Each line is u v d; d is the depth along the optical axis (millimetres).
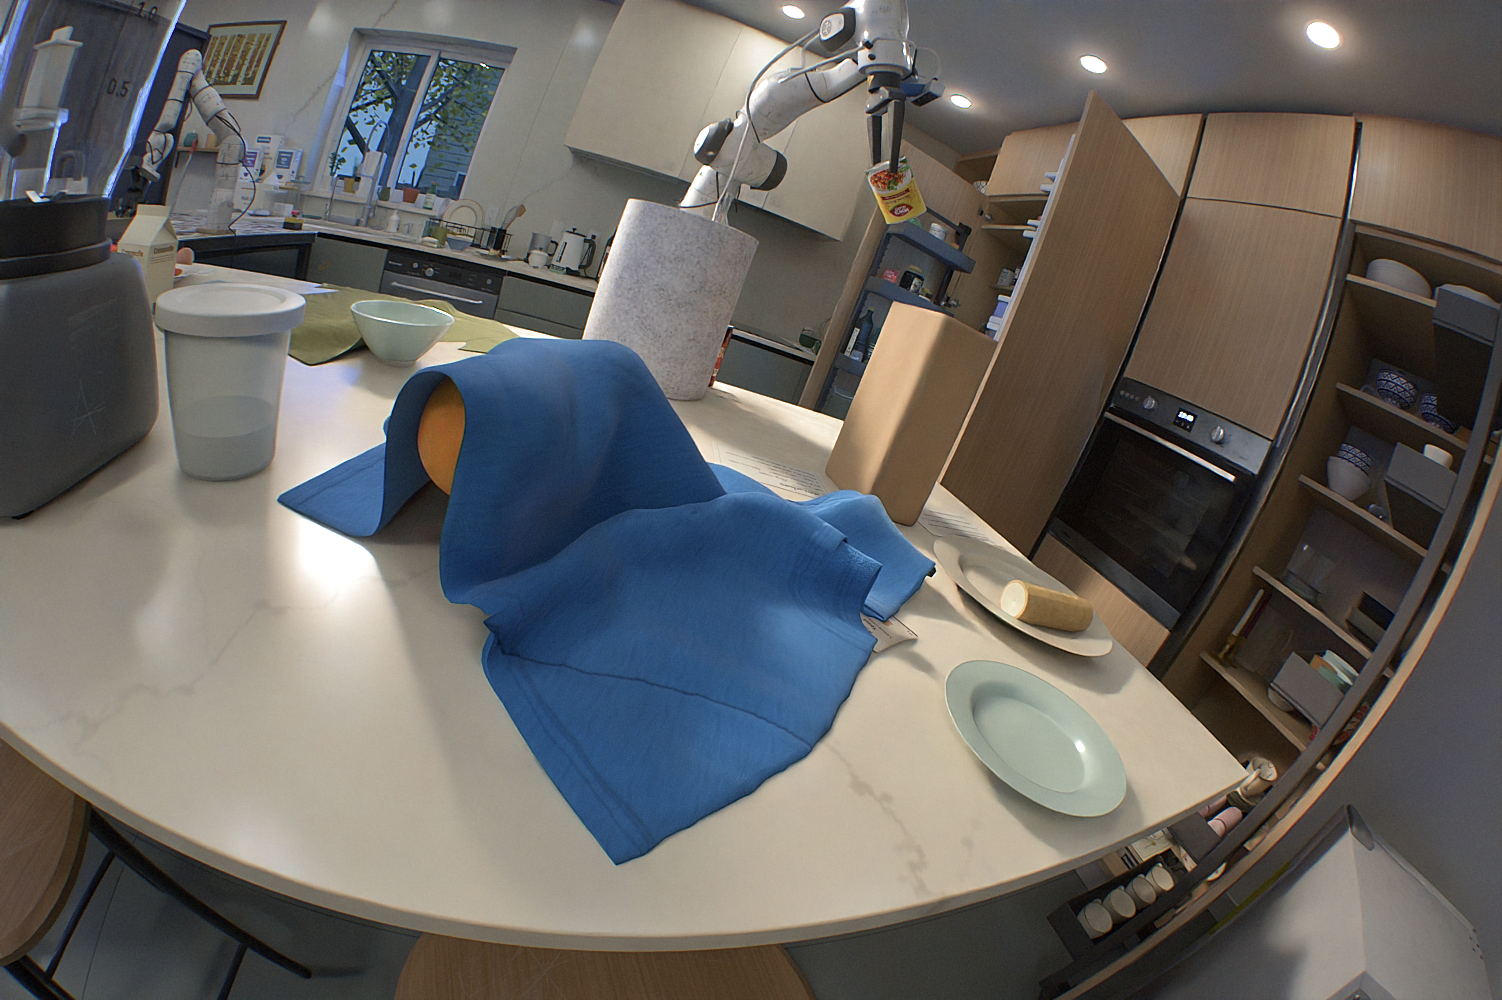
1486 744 428
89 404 145
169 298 175
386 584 243
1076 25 1159
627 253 724
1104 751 304
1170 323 1352
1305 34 543
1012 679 361
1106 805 250
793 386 2667
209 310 184
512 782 180
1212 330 1204
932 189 2238
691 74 2084
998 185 2273
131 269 159
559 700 225
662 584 341
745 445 726
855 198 2553
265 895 508
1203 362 1231
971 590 485
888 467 611
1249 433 1072
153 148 672
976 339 568
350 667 188
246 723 134
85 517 139
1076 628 498
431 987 229
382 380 480
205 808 97
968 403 600
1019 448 1512
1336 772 400
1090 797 256
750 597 371
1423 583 377
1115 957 945
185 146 1461
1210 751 374
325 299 675
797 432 913
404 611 234
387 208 2239
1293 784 499
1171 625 1207
